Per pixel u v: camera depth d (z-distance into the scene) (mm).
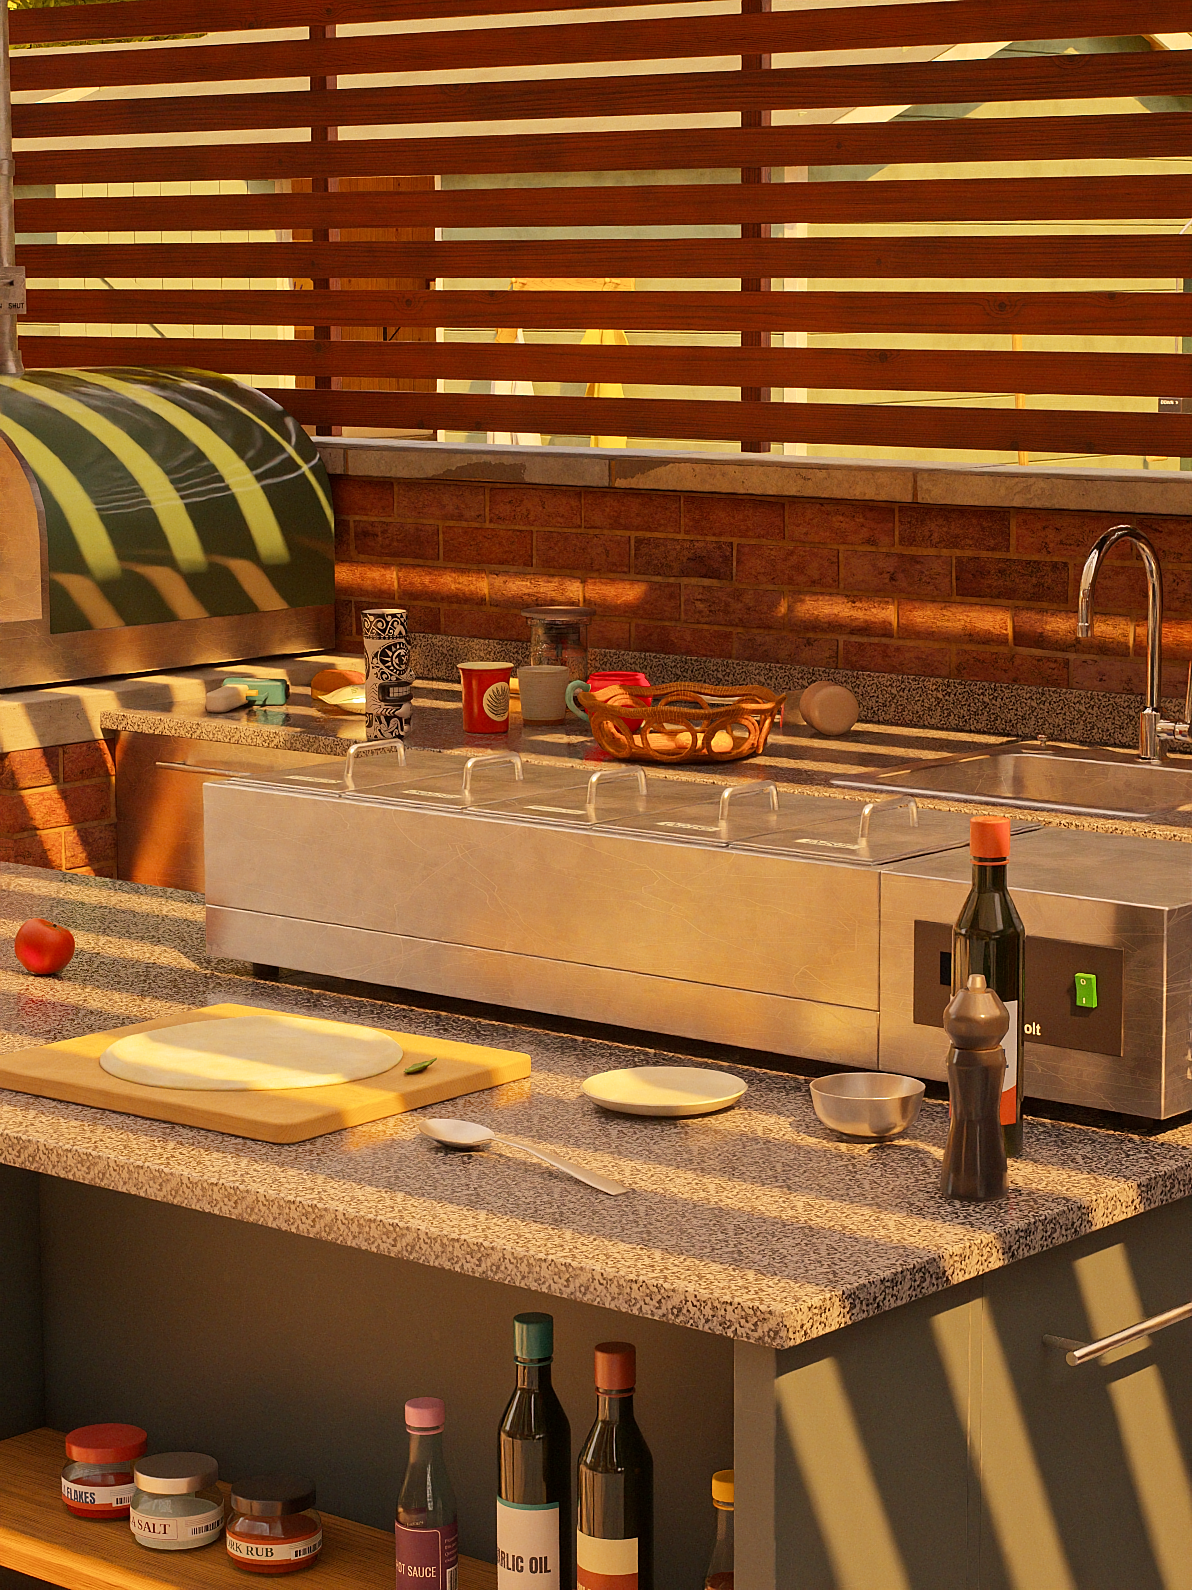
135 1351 3499
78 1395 3563
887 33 5839
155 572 6267
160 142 14168
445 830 3587
